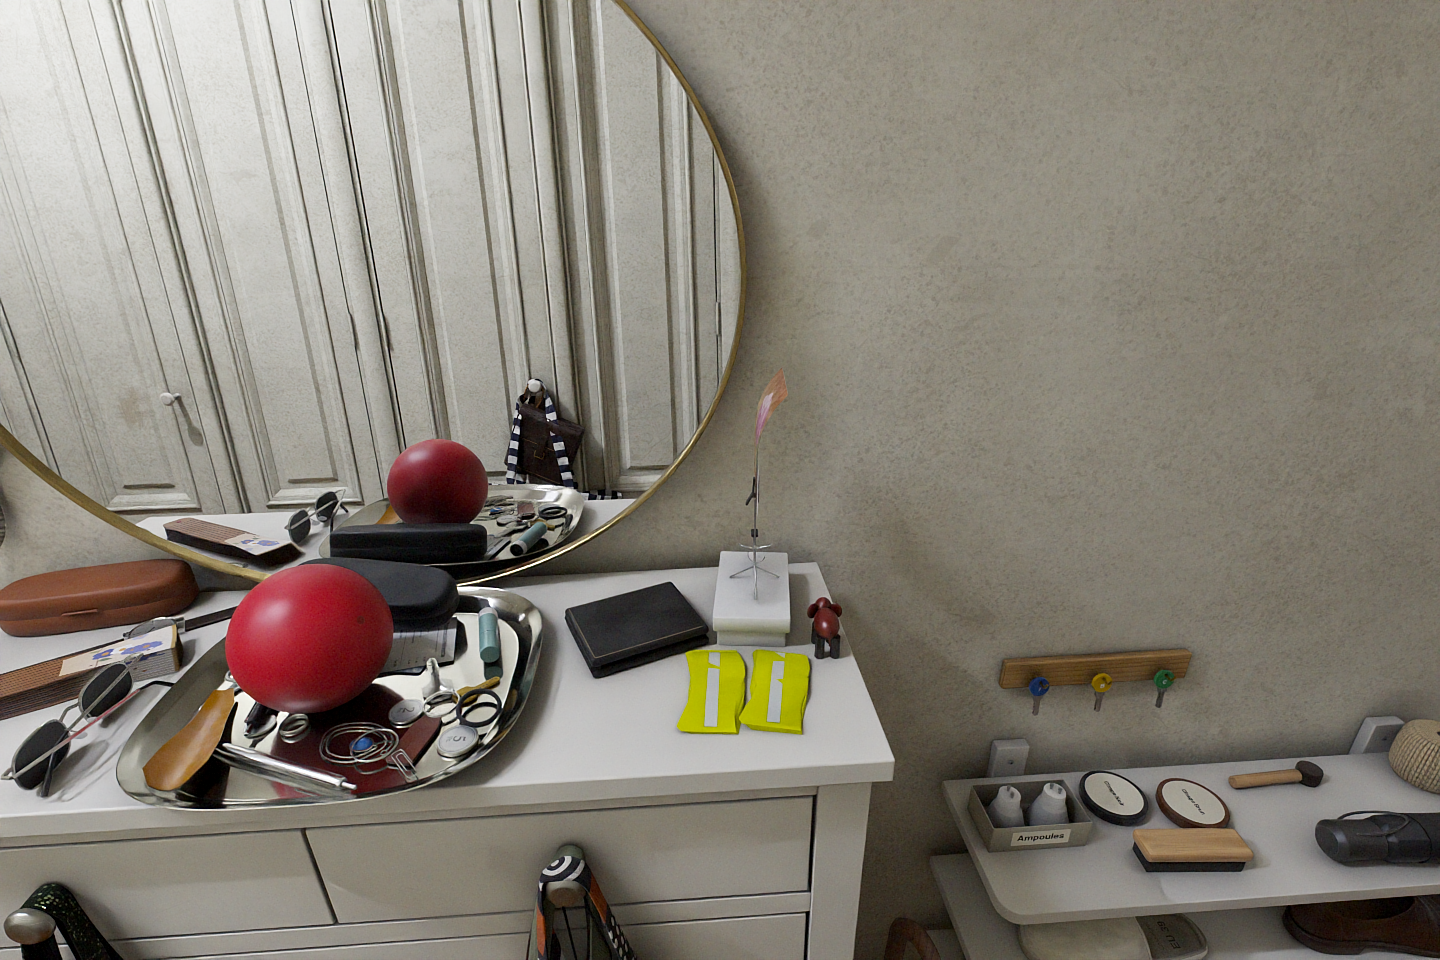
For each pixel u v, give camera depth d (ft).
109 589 2.235
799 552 2.624
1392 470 2.632
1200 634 2.902
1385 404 2.517
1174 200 2.182
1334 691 3.080
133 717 1.896
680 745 1.763
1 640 2.229
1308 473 2.616
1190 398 2.462
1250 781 2.988
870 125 2.044
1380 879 2.620
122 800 1.642
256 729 1.820
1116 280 2.274
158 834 1.721
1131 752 3.159
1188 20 1.982
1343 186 2.195
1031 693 2.979
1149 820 2.874
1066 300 2.291
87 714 1.840
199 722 1.832
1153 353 2.385
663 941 2.004
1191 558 2.742
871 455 2.478
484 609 2.208
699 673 1.989
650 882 1.899
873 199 2.128
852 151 2.070
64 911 1.743
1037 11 1.951
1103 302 2.302
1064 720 3.055
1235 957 2.835
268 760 1.691
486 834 1.788
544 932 1.752
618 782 1.680
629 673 2.019
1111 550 2.704
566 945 1.986
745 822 1.826
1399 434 2.571
